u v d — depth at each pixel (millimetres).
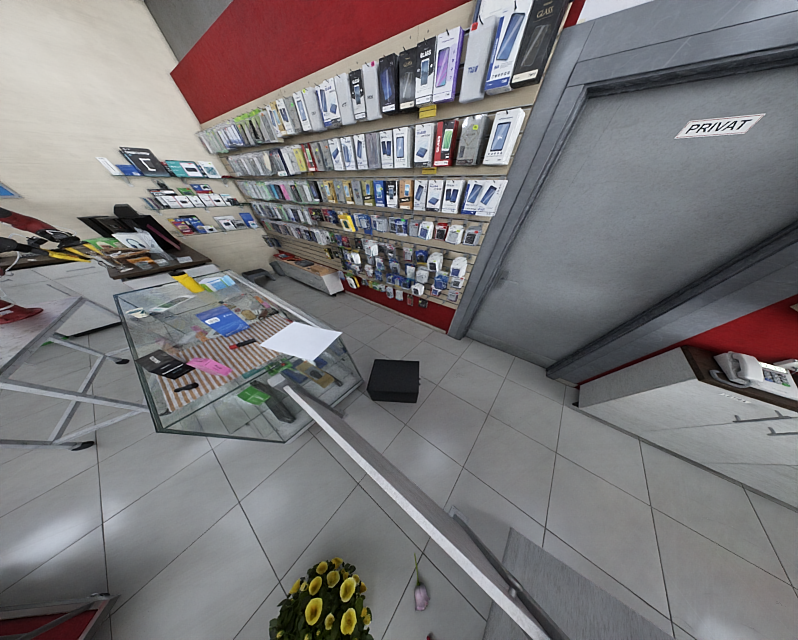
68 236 980
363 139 1067
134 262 1531
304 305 2592
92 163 1737
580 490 1039
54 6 1345
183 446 1190
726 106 573
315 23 921
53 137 1563
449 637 696
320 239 2087
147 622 712
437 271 1304
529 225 1059
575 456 1170
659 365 1004
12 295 1602
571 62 615
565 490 1038
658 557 853
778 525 939
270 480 1058
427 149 925
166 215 2211
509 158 832
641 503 999
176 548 857
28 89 1417
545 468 1118
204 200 2192
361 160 1161
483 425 1316
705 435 958
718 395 807
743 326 799
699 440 995
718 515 965
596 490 1040
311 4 883
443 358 1824
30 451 1158
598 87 631
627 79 586
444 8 686
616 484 1062
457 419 1347
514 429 1297
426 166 984
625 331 1071
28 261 1588
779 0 426
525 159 825
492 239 1132
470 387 1564
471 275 1389
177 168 1954
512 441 1235
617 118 687
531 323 1488
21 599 748
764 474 923
